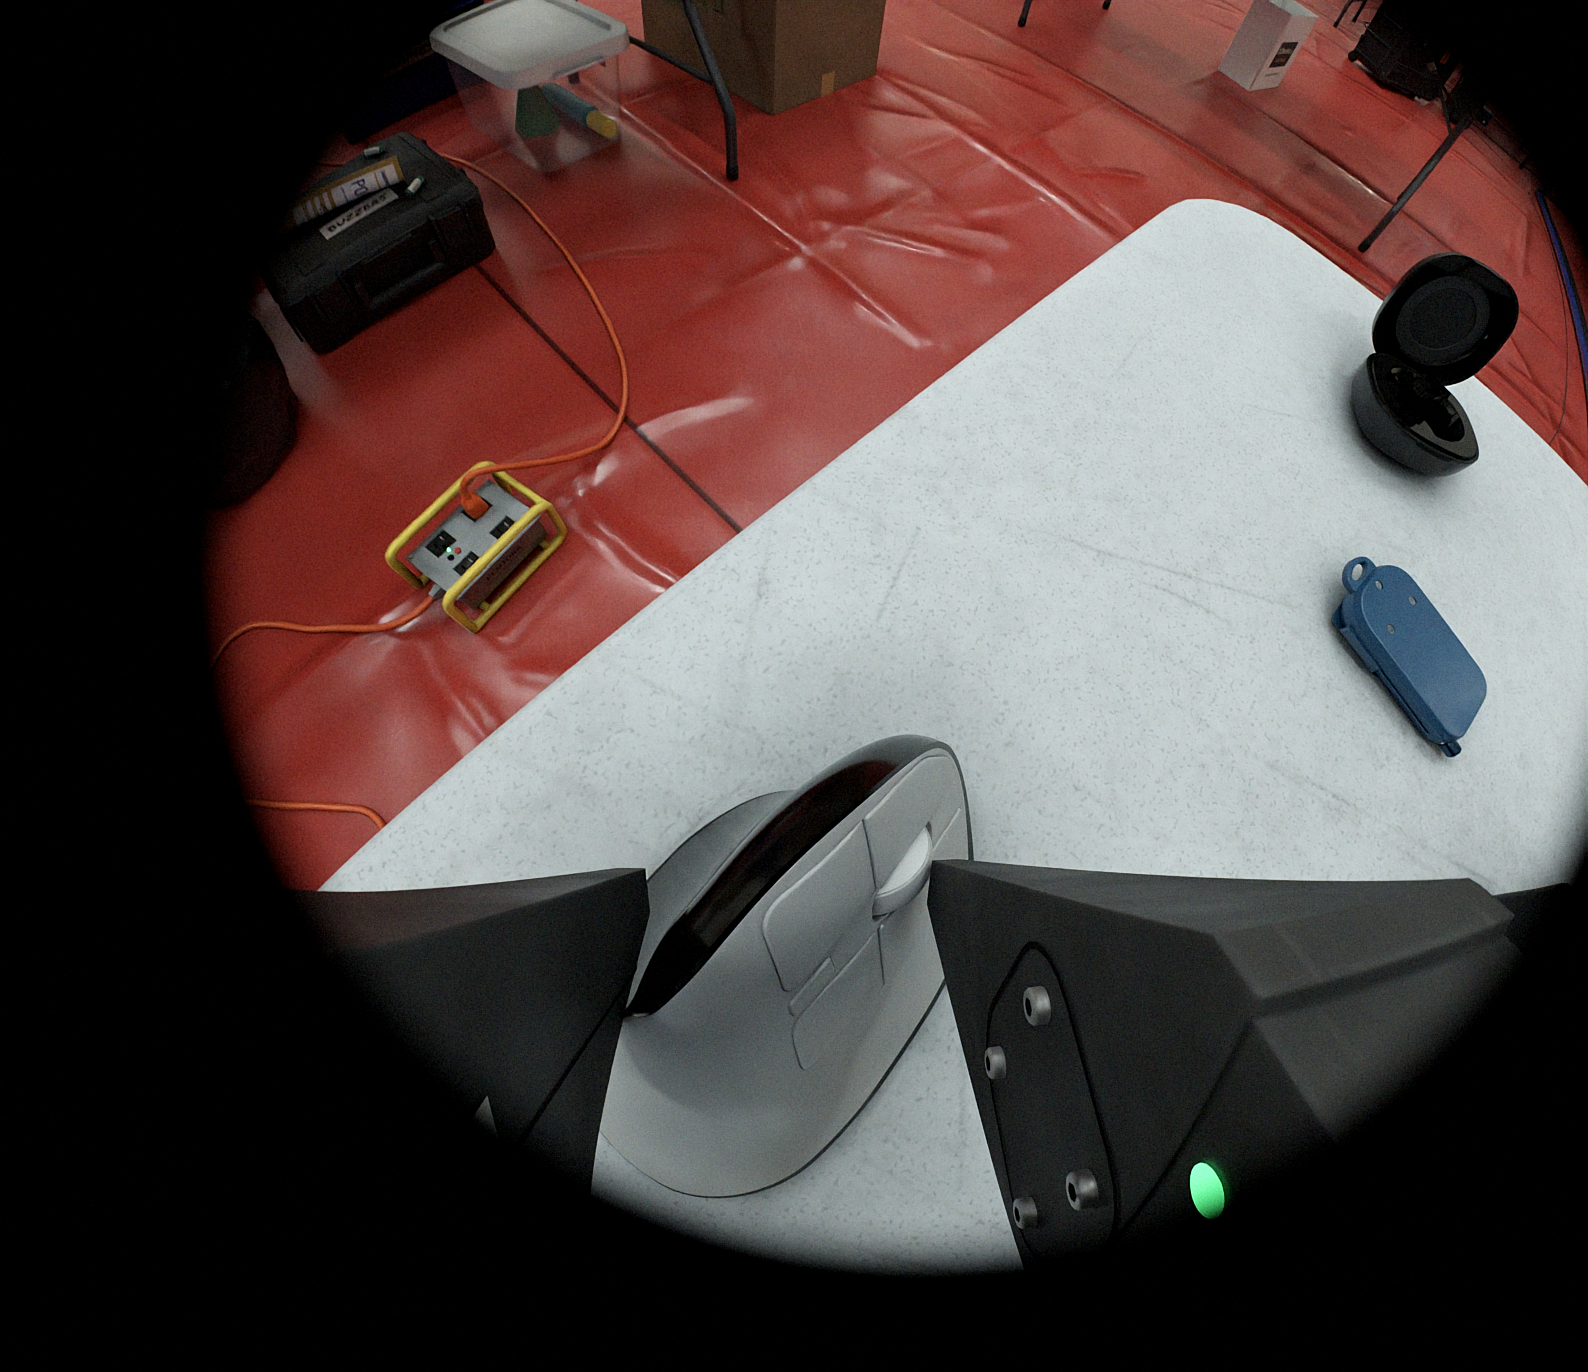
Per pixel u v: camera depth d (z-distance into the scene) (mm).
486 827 139
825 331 1212
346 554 843
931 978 136
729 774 156
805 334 1199
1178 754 182
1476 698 200
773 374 1141
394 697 777
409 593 841
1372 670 204
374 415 950
